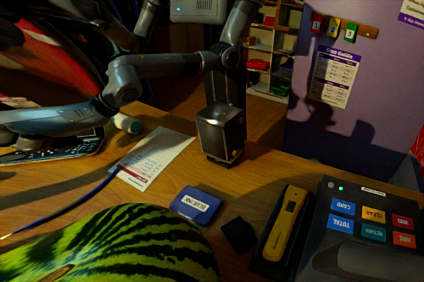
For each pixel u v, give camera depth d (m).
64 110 0.246
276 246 0.282
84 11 0.307
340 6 1.011
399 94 1.252
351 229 0.320
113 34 0.378
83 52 0.852
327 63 1.232
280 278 0.263
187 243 0.162
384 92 1.267
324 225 0.319
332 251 0.123
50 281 0.090
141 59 0.330
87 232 0.108
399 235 0.327
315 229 0.309
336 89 1.328
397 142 1.476
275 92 2.581
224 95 0.954
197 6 0.525
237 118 0.385
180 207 0.304
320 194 0.373
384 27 1.031
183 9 0.526
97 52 0.995
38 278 0.091
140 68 0.336
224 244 0.292
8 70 0.927
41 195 0.245
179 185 0.355
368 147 1.563
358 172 1.751
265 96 2.566
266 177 0.437
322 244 0.290
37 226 0.216
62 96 1.056
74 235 0.106
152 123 0.477
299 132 1.619
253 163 0.462
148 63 0.348
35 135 0.232
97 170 0.298
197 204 0.320
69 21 0.300
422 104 1.254
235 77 0.890
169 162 0.391
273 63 2.309
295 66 1.288
